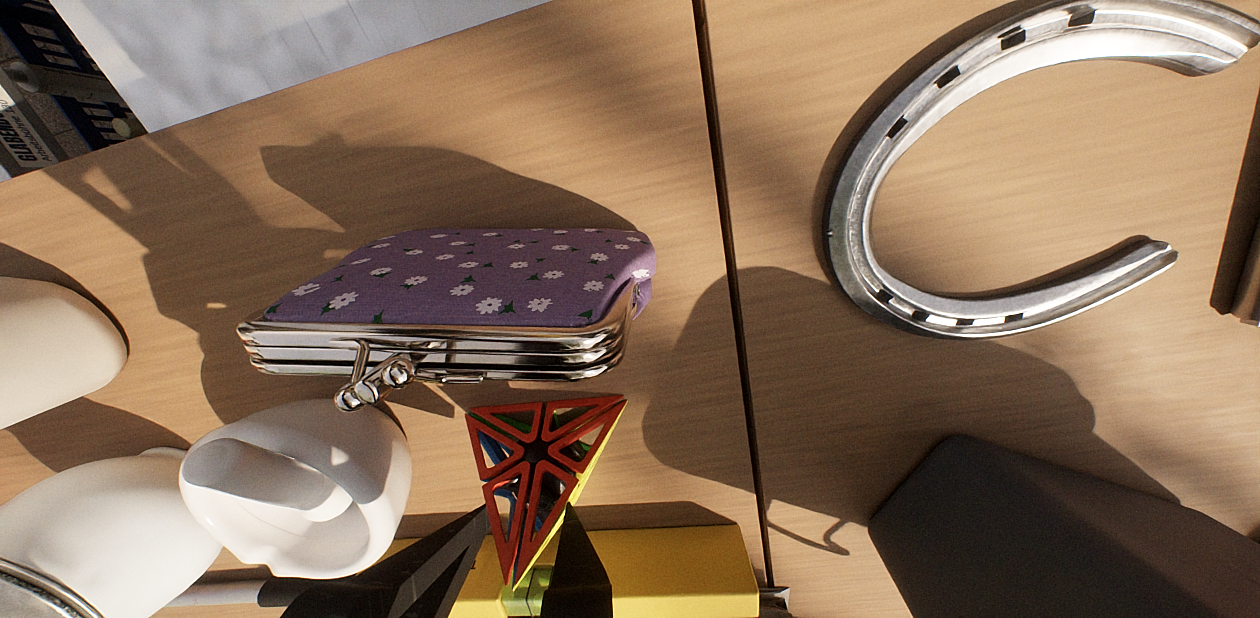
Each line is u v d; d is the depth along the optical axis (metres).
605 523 0.225
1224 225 0.142
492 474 0.165
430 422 0.201
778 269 0.158
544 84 0.135
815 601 0.245
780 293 0.162
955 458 0.173
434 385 0.191
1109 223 0.144
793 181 0.144
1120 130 0.132
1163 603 0.107
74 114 0.718
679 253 0.157
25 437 0.222
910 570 0.176
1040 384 0.173
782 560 0.230
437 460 0.212
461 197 0.153
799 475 0.203
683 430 0.194
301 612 0.092
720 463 0.202
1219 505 0.196
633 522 0.224
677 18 0.126
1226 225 0.142
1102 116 0.130
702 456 0.201
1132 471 0.190
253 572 0.264
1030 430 0.183
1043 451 0.188
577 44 0.130
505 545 0.140
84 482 0.179
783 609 0.235
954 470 0.172
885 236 0.150
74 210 0.164
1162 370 0.167
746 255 0.156
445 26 0.257
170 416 0.209
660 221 0.153
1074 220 0.144
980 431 0.185
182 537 0.191
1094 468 0.191
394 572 0.114
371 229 0.160
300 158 0.150
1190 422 0.177
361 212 0.157
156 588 0.183
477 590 0.202
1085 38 0.117
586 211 0.152
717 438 0.195
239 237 0.165
